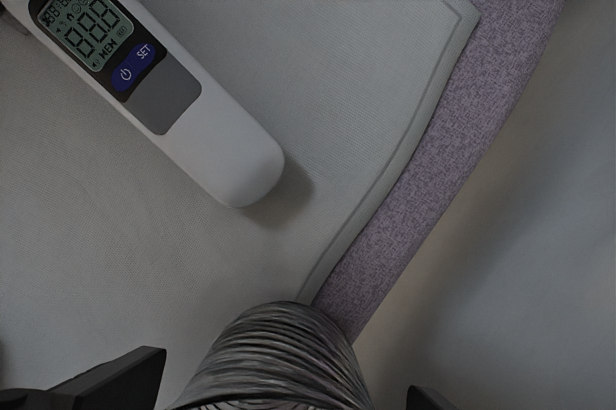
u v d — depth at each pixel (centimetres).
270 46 13.1
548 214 22.6
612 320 14.8
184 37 13.2
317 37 13.0
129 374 6.7
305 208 13.7
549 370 16.1
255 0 12.9
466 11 12.5
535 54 12.9
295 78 13.2
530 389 16.5
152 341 14.8
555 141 26.8
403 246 13.9
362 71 13.0
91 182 14.1
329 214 13.7
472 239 29.9
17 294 14.9
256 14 13.0
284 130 13.5
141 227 14.2
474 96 13.0
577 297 17.0
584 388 14.2
